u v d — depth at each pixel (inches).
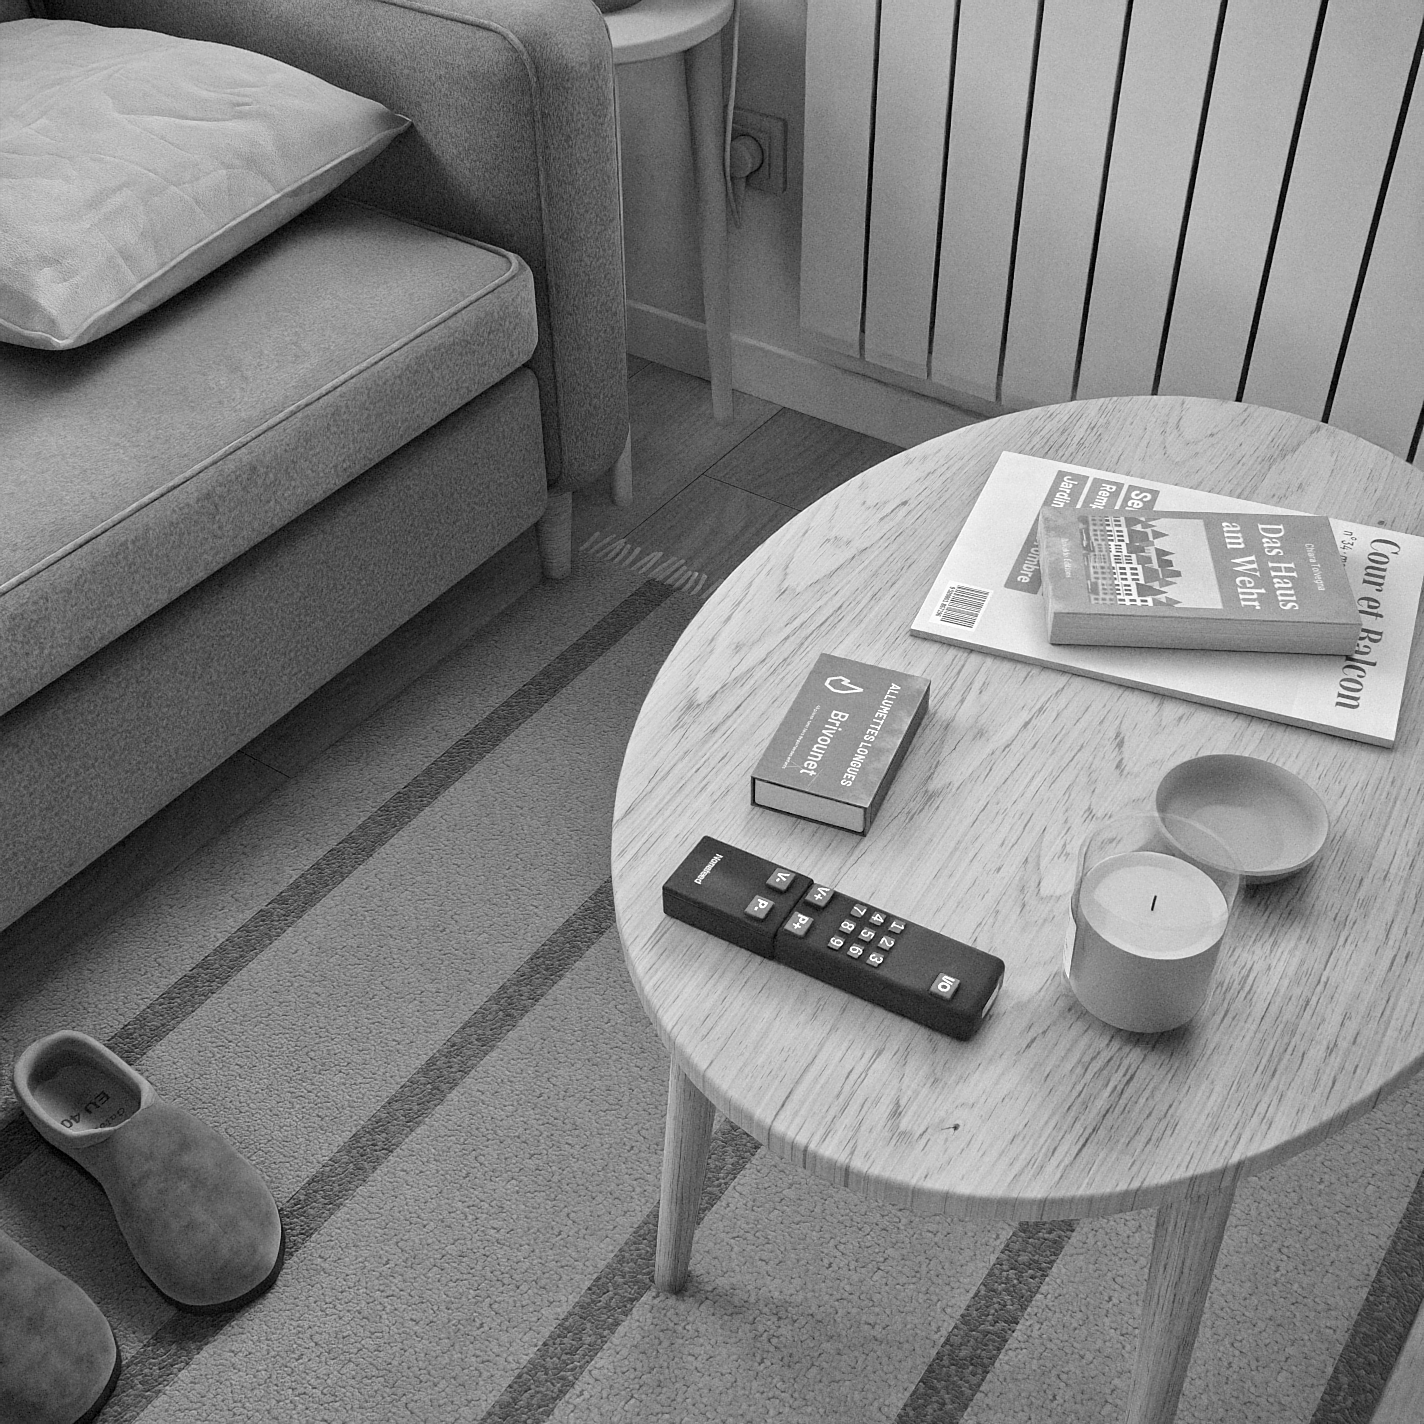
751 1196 49.24
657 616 69.22
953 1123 31.28
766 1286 47.12
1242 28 56.13
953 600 42.42
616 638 68.19
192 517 48.38
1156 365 64.78
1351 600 40.60
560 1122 51.21
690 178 77.54
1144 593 40.90
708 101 69.76
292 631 55.51
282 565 53.97
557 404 62.86
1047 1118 31.33
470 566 62.26
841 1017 33.11
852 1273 47.39
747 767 38.35
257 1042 53.59
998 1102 31.60
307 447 51.19
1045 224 64.13
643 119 77.22
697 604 69.78
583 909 57.50
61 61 54.49
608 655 67.40
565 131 56.54
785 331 79.28
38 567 45.10
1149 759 38.38
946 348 69.75
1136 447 47.77
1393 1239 47.95
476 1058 53.00
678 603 69.84
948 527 45.05
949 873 35.88
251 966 55.88
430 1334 46.21
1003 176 64.02
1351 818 36.93
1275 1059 32.24
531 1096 51.92
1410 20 53.12
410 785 62.03
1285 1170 49.66
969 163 64.53
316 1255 48.03
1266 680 39.95
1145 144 60.19
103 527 46.42
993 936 34.58
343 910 57.62
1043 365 67.57
